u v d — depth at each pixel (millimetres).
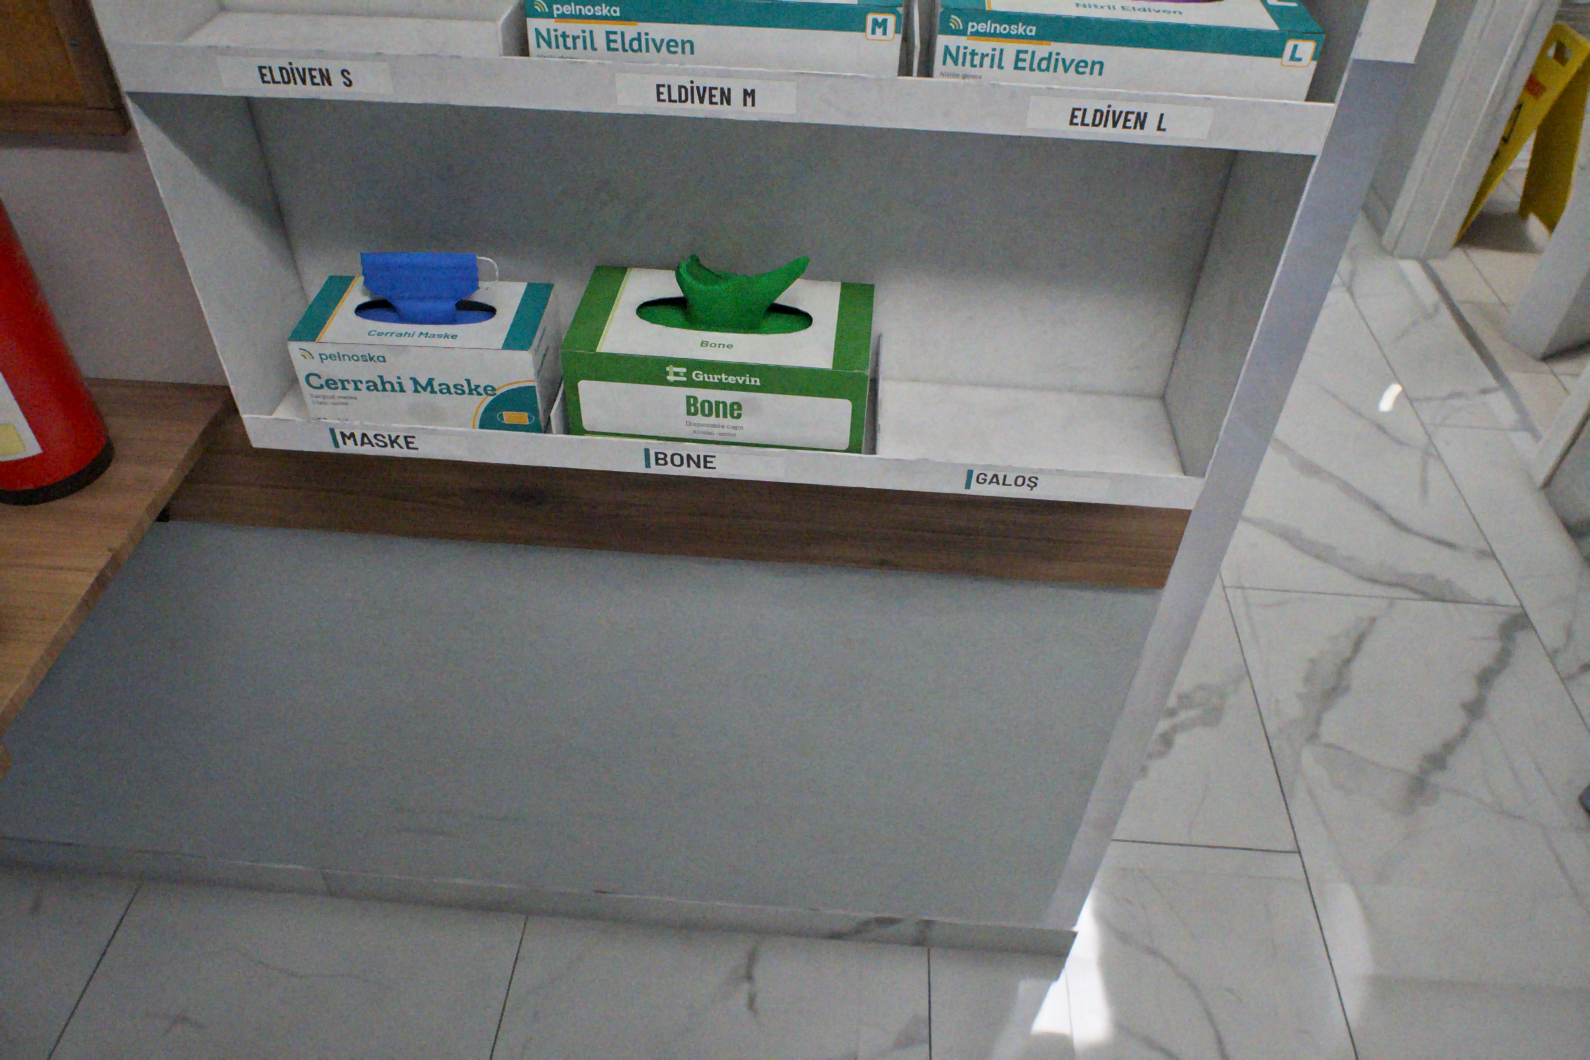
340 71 689
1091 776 1364
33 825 1630
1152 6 671
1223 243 849
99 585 867
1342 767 1922
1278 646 2124
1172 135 681
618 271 920
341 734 1415
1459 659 2111
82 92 846
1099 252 895
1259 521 2384
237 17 801
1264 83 669
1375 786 1895
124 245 955
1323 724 1990
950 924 1616
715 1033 1563
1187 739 1958
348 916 1673
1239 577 2258
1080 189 861
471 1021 1564
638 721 1352
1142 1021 1590
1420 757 1941
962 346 964
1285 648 2121
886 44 671
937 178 863
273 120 867
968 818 1442
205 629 1294
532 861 1589
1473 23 2863
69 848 1656
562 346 839
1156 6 672
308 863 1641
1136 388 980
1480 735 1980
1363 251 3274
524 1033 1554
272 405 931
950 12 658
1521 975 1650
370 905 1687
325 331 872
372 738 1415
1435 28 3083
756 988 1612
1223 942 1681
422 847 1586
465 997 1589
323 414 908
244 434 1069
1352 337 2928
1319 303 913
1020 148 842
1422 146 3099
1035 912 1589
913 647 1229
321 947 1636
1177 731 1971
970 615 1189
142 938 1635
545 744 1397
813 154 857
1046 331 948
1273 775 1907
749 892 1604
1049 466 910
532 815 1509
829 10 659
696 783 1431
